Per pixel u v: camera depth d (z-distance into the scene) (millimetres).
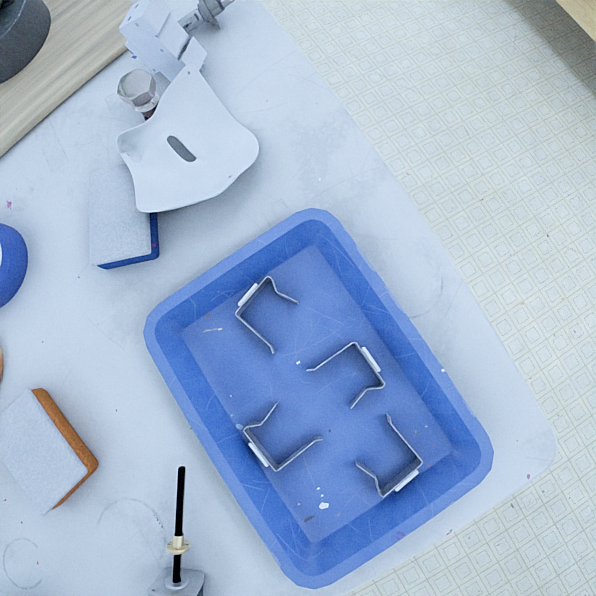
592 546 903
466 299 329
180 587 270
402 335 300
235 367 326
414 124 1167
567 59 1189
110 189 339
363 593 923
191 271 349
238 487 283
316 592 290
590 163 1110
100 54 396
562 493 937
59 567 304
